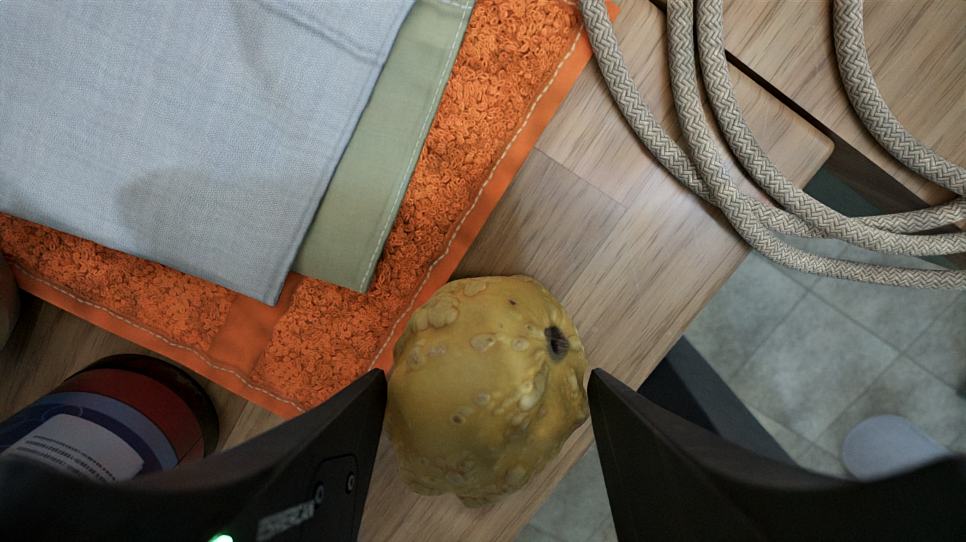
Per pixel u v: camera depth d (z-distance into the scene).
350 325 0.180
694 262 0.177
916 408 1.251
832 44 0.155
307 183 0.152
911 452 1.136
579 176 0.168
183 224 0.149
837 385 1.229
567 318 0.147
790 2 0.151
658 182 0.168
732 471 0.074
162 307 0.178
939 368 1.215
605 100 0.160
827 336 1.187
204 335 0.181
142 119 0.141
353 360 0.185
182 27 0.133
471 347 0.125
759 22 0.153
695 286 0.180
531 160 0.166
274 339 0.182
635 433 0.108
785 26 0.153
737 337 1.187
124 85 0.138
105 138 0.143
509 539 0.218
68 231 0.153
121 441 0.151
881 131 0.157
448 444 0.126
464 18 0.145
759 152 0.158
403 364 0.139
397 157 0.158
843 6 0.146
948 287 0.179
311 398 0.190
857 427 1.264
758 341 1.190
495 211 0.171
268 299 0.162
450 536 0.217
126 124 0.142
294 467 0.085
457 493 0.146
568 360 0.140
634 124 0.156
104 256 0.172
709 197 0.163
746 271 1.134
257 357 0.184
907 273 0.181
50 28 0.134
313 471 0.094
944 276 0.178
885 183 0.178
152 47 0.135
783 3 0.151
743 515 0.067
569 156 0.165
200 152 0.144
